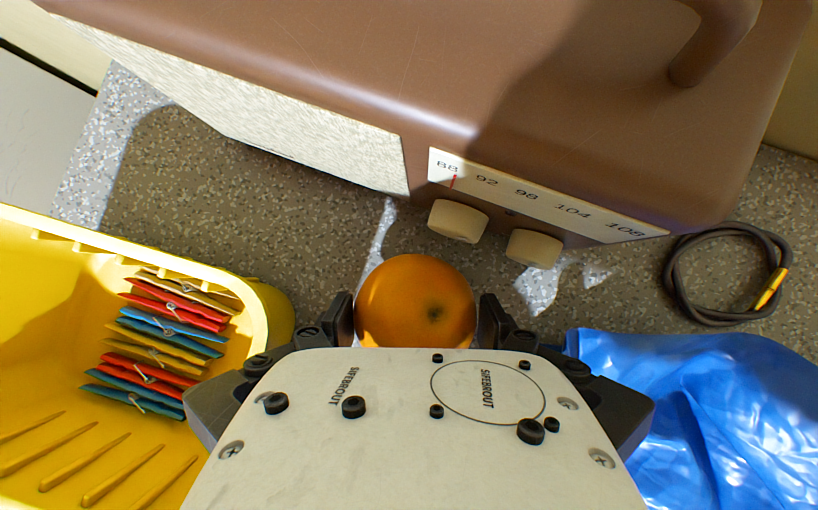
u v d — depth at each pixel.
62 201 0.243
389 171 0.156
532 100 0.096
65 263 0.221
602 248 0.227
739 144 0.094
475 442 0.076
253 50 0.101
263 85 0.111
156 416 0.227
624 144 0.095
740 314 0.210
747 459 0.188
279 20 0.100
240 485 0.068
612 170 0.096
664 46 0.095
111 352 0.230
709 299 0.223
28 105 0.842
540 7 0.097
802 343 0.220
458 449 0.074
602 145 0.095
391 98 0.099
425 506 0.061
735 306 0.222
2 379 0.206
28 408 0.206
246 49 0.101
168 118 0.241
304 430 0.081
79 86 1.029
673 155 0.094
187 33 0.103
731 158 0.094
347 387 0.096
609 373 0.191
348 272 0.233
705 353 0.197
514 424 0.082
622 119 0.095
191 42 0.104
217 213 0.238
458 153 0.107
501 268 0.229
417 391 0.094
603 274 0.226
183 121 0.241
